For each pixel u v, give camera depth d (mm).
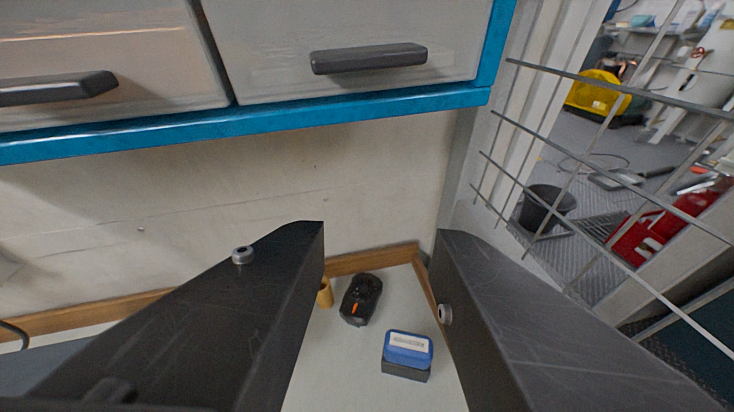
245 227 360
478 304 59
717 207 780
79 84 76
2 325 328
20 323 367
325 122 117
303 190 338
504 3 100
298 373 336
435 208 413
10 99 74
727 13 1939
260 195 330
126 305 387
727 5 1955
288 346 61
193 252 372
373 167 336
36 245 310
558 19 258
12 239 299
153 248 352
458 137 315
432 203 404
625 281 1073
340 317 392
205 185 305
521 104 318
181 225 333
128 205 303
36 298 370
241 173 304
